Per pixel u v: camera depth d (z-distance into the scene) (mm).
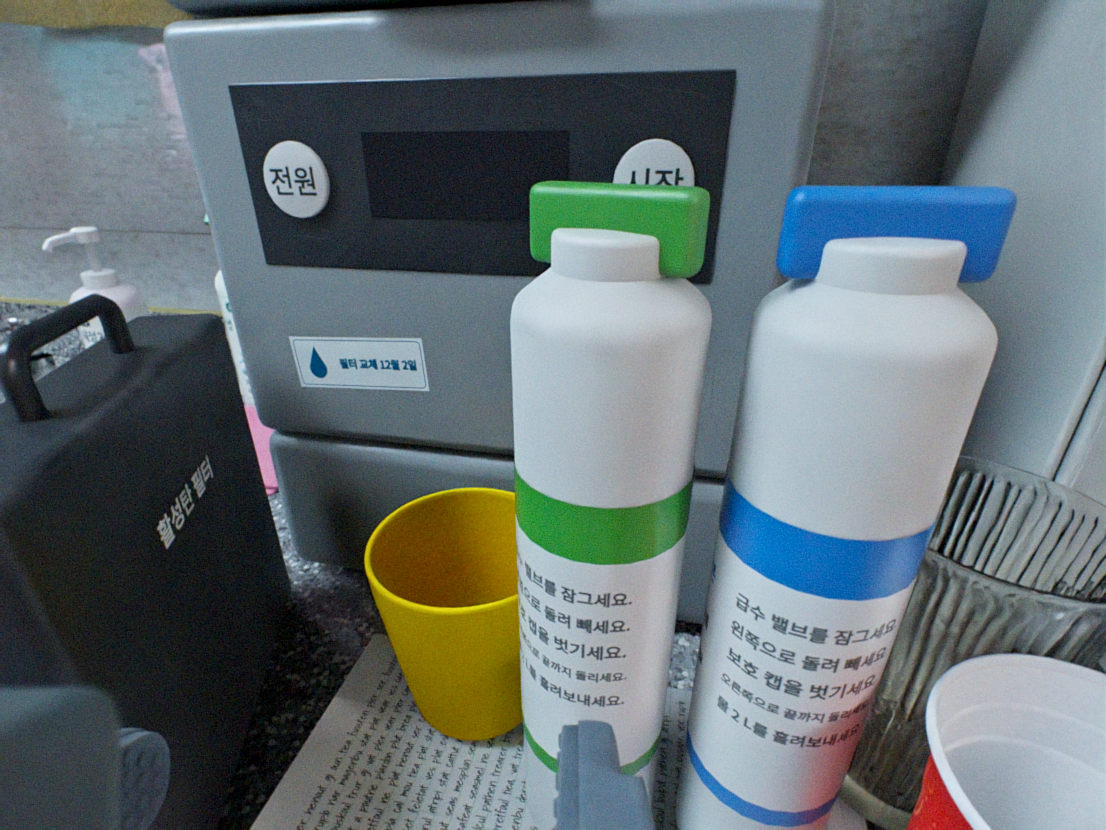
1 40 579
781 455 138
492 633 221
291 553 391
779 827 187
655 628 174
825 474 132
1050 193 289
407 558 277
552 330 133
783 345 130
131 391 199
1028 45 322
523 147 227
